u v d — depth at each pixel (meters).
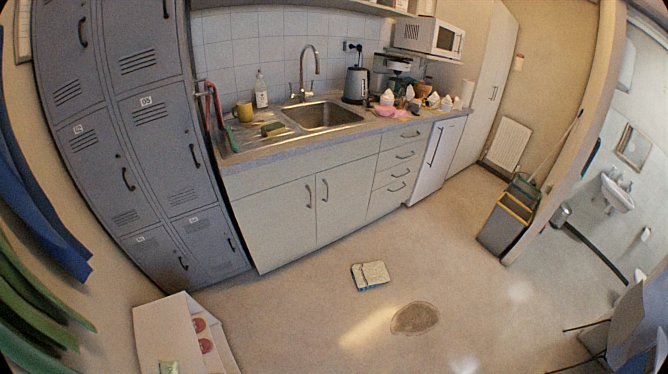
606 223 1.119
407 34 1.279
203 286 1.145
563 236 1.525
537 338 0.811
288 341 0.966
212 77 0.956
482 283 1.244
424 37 1.184
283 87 1.228
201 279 1.092
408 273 1.348
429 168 1.645
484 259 1.410
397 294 1.224
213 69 0.935
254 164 0.738
